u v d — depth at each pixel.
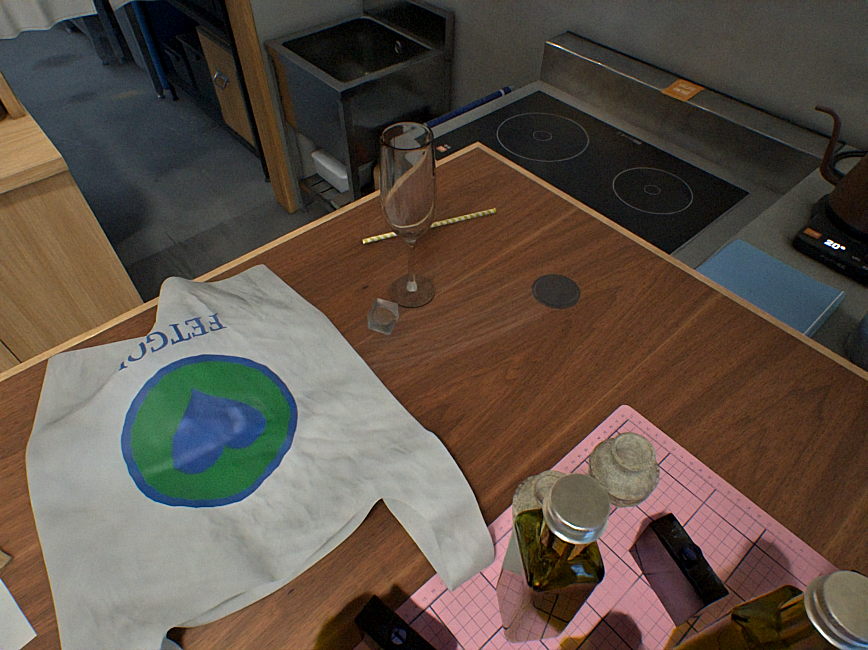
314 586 0.471
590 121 1.335
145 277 2.068
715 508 0.514
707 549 0.490
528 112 1.362
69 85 3.050
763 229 0.923
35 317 1.508
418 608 0.457
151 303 0.684
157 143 2.669
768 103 1.168
